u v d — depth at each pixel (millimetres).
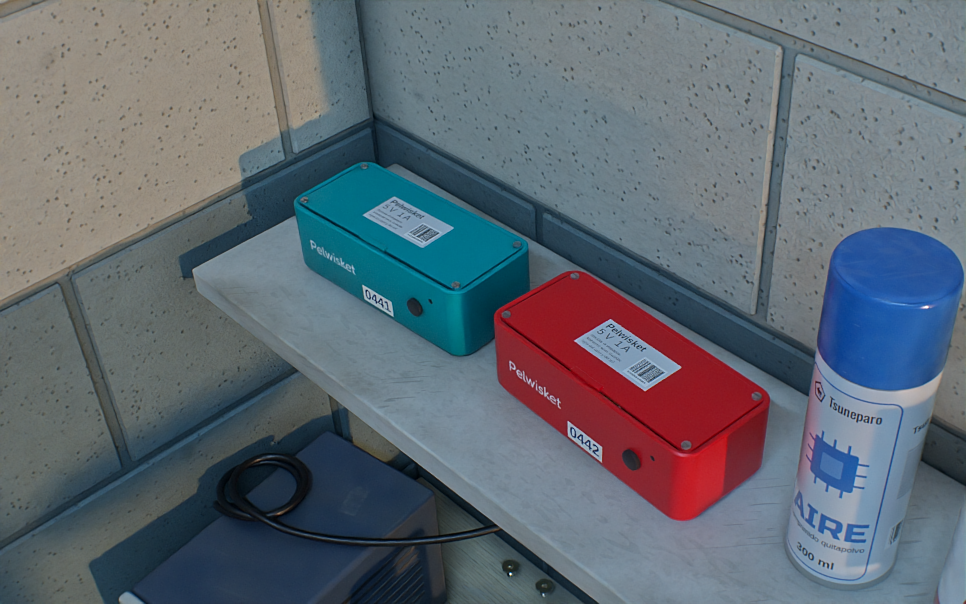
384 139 1016
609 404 693
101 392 936
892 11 598
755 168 718
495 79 864
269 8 887
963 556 564
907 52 603
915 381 558
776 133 698
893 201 653
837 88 645
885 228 572
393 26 928
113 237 877
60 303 870
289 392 1078
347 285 869
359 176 893
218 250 951
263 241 935
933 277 541
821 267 715
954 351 669
